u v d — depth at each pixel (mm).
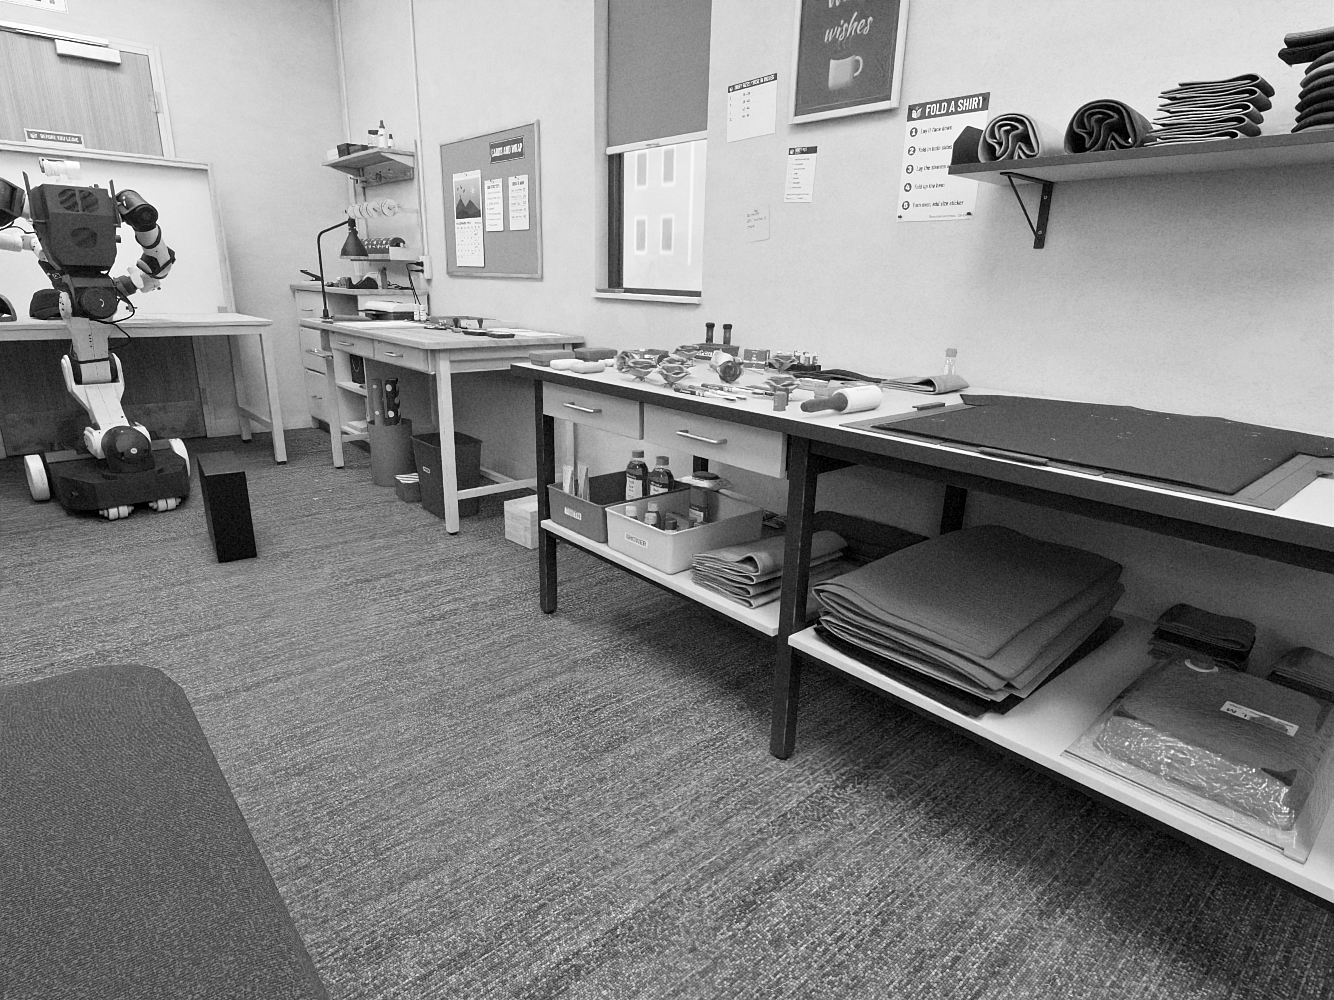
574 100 2908
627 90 2741
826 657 1463
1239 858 1007
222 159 4275
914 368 2021
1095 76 1591
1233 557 1553
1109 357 1662
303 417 4878
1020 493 1145
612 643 2139
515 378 3603
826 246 2164
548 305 3284
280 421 3909
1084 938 1211
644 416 1767
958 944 1194
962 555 1611
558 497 2133
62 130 3797
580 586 2523
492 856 1348
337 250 4785
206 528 2981
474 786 1530
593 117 2840
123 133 3956
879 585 1466
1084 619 1458
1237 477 1015
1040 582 1560
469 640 2134
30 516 3065
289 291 4657
